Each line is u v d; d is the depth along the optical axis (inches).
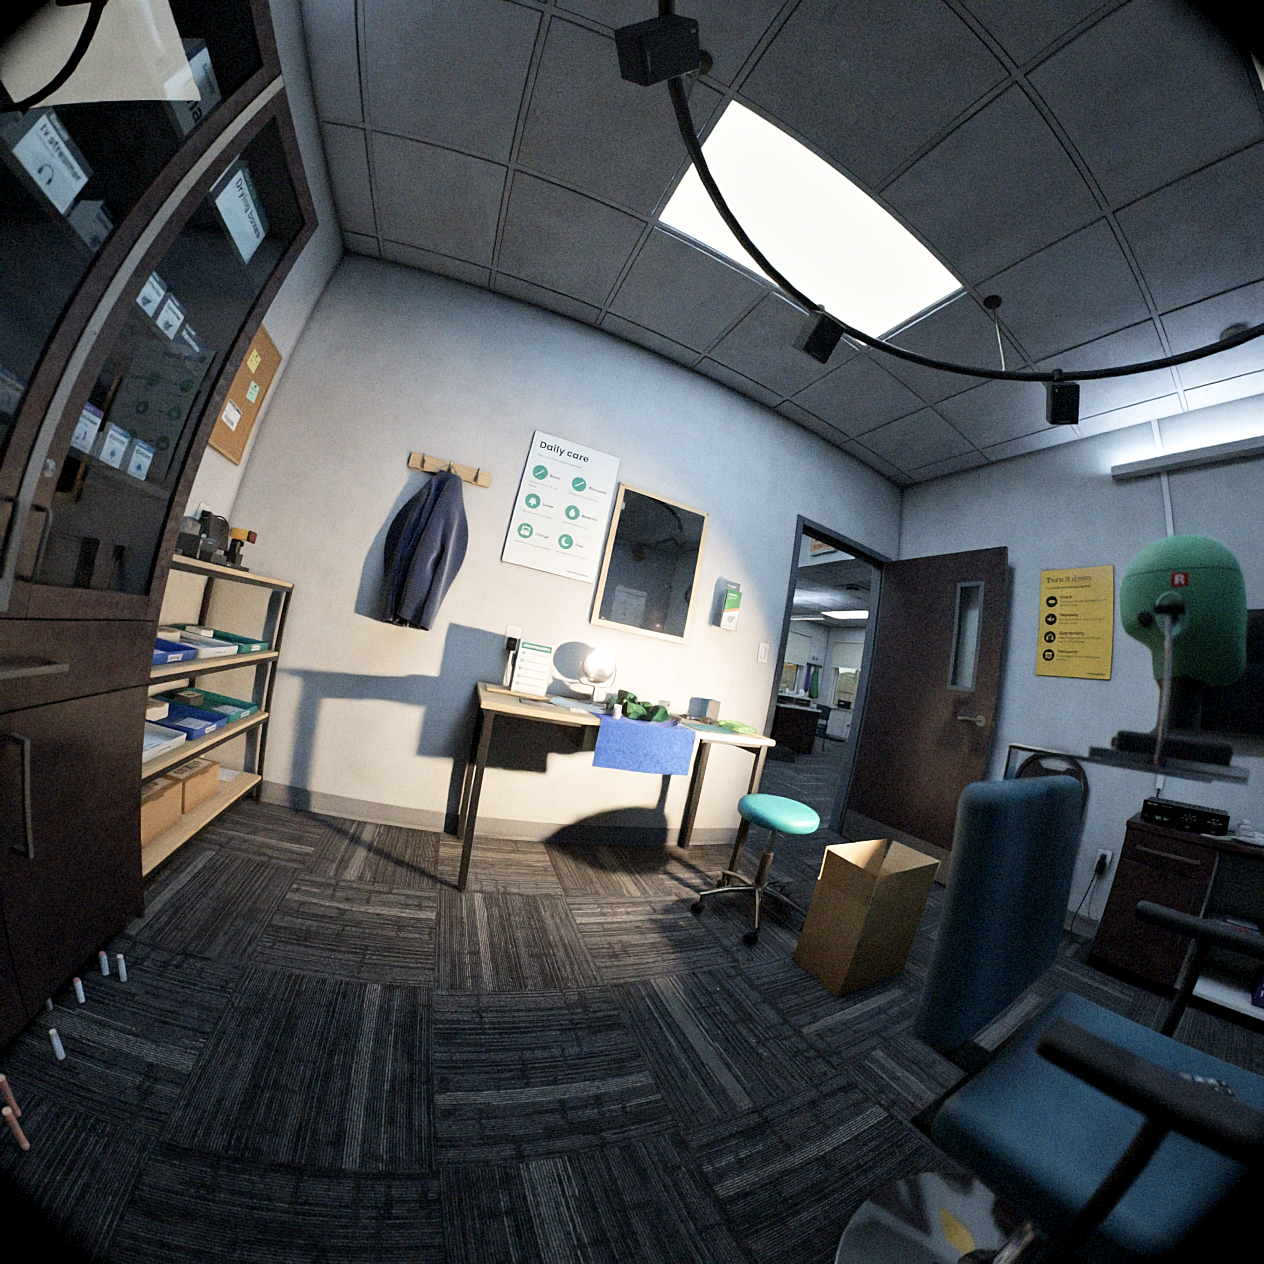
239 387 50.61
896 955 46.09
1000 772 77.46
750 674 96.61
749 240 42.14
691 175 46.52
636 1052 32.16
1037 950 17.54
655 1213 16.00
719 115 36.60
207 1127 12.66
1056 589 73.17
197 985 23.33
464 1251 11.45
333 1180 13.37
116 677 23.24
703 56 29.16
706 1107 26.03
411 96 35.43
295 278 53.55
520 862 68.10
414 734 71.07
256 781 57.29
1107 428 62.44
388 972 35.34
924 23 18.57
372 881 50.58
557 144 43.70
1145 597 15.07
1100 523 65.09
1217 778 9.56
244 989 25.63
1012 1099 10.68
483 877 60.36
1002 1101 10.75
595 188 50.76
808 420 101.24
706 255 60.43
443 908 49.72
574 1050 31.32
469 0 23.45
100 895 19.77
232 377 29.98
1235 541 39.18
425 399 72.17
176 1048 16.82
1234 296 23.86
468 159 46.40
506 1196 15.97
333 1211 11.34
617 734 62.52
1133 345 42.56
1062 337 49.40
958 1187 14.42
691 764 90.76
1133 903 37.72
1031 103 21.13
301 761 63.57
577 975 42.74
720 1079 29.38
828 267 56.68
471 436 75.36
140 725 26.64
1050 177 27.87
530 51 30.28
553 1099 25.30
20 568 13.29
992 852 15.90
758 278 62.96
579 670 77.01
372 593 69.02
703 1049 33.28
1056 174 27.09
